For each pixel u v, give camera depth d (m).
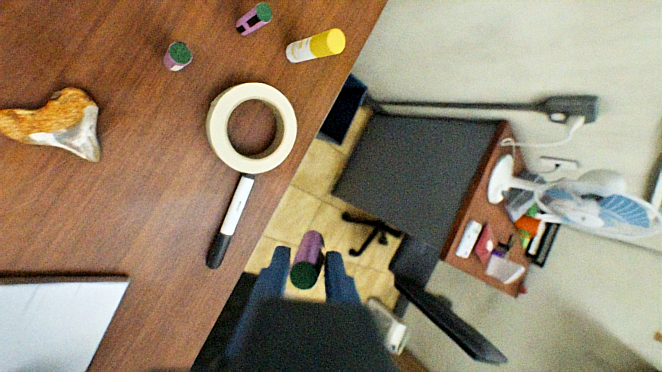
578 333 1.542
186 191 0.301
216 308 0.357
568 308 1.603
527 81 0.787
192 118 0.288
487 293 1.881
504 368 1.673
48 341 0.247
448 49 0.820
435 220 1.027
